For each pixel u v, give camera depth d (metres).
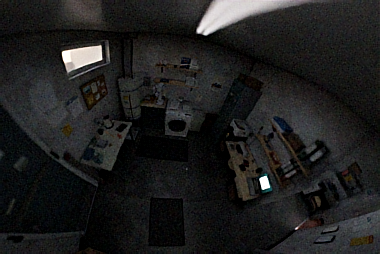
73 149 0.920
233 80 2.260
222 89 2.446
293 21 0.154
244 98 1.833
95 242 0.698
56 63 0.447
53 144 0.597
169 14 0.489
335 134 0.498
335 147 0.485
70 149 0.865
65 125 0.771
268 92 1.568
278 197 1.067
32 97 0.303
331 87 0.406
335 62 0.162
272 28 0.289
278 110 1.357
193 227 1.333
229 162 1.999
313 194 1.750
